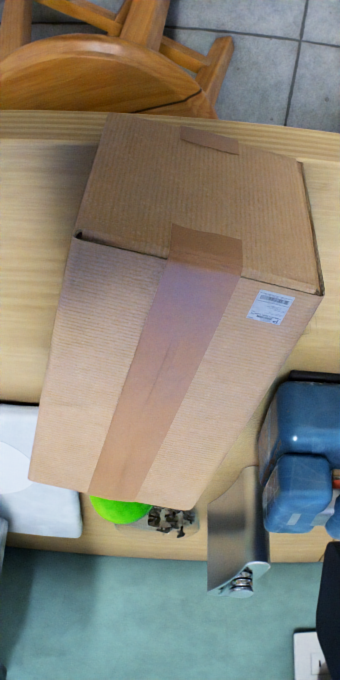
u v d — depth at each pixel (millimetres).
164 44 966
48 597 714
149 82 612
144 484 394
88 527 690
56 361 312
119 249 259
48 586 723
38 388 502
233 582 545
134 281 271
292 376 471
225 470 586
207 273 265
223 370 310
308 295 271
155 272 267
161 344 296
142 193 281
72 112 357
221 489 613
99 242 259
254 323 285
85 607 709
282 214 296
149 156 300
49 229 383
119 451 365
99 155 293
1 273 411
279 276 267
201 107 639
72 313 287
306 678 653
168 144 311
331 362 467
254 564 520
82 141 338
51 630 687
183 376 313
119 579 735
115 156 294
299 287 269
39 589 719
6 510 615
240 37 1114
